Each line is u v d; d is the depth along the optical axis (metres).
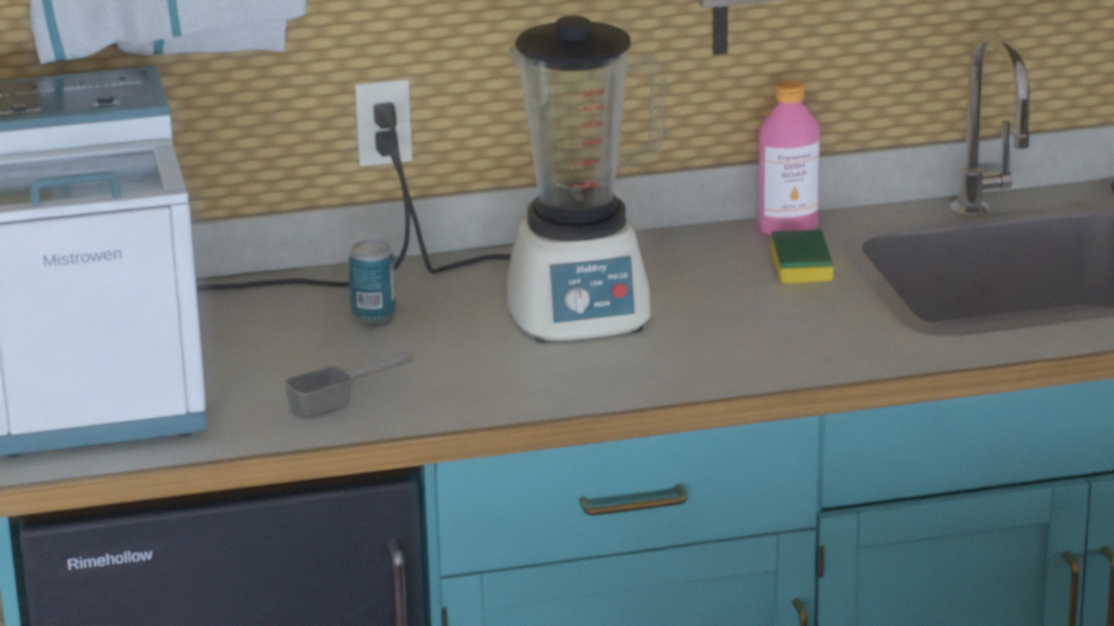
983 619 3.663
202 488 3.300
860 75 3.880
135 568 3.344
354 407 3.419
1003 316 3.931
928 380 3.460
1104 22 3.930
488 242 3.841
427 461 3.352
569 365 3.511
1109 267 3.921
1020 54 3.922
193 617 3.389
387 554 3.412
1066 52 3.936
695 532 3.501
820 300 3.669
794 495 3.511
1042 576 3.656
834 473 3.532
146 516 3.323
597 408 3.404
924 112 3.926
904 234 3.854
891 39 3.868
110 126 3.358
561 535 3.459
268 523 3.359
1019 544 3.627
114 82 3.440
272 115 3.713
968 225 3.873
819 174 3.911
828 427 3.502
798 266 3.707
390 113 3.706
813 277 3.714
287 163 3.746
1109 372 3.515
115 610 3.361
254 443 3.340
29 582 3.322
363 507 3.378
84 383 3.287
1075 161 3.993
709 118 3.856
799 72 3.858
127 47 3.566
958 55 3.901
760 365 3.500
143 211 3.217
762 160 3.821
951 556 3.611
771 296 3.683
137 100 3.382
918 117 3.927
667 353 3.536
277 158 3.740
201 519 3.337
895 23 3.859
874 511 3.549
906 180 3.945
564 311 3.535
